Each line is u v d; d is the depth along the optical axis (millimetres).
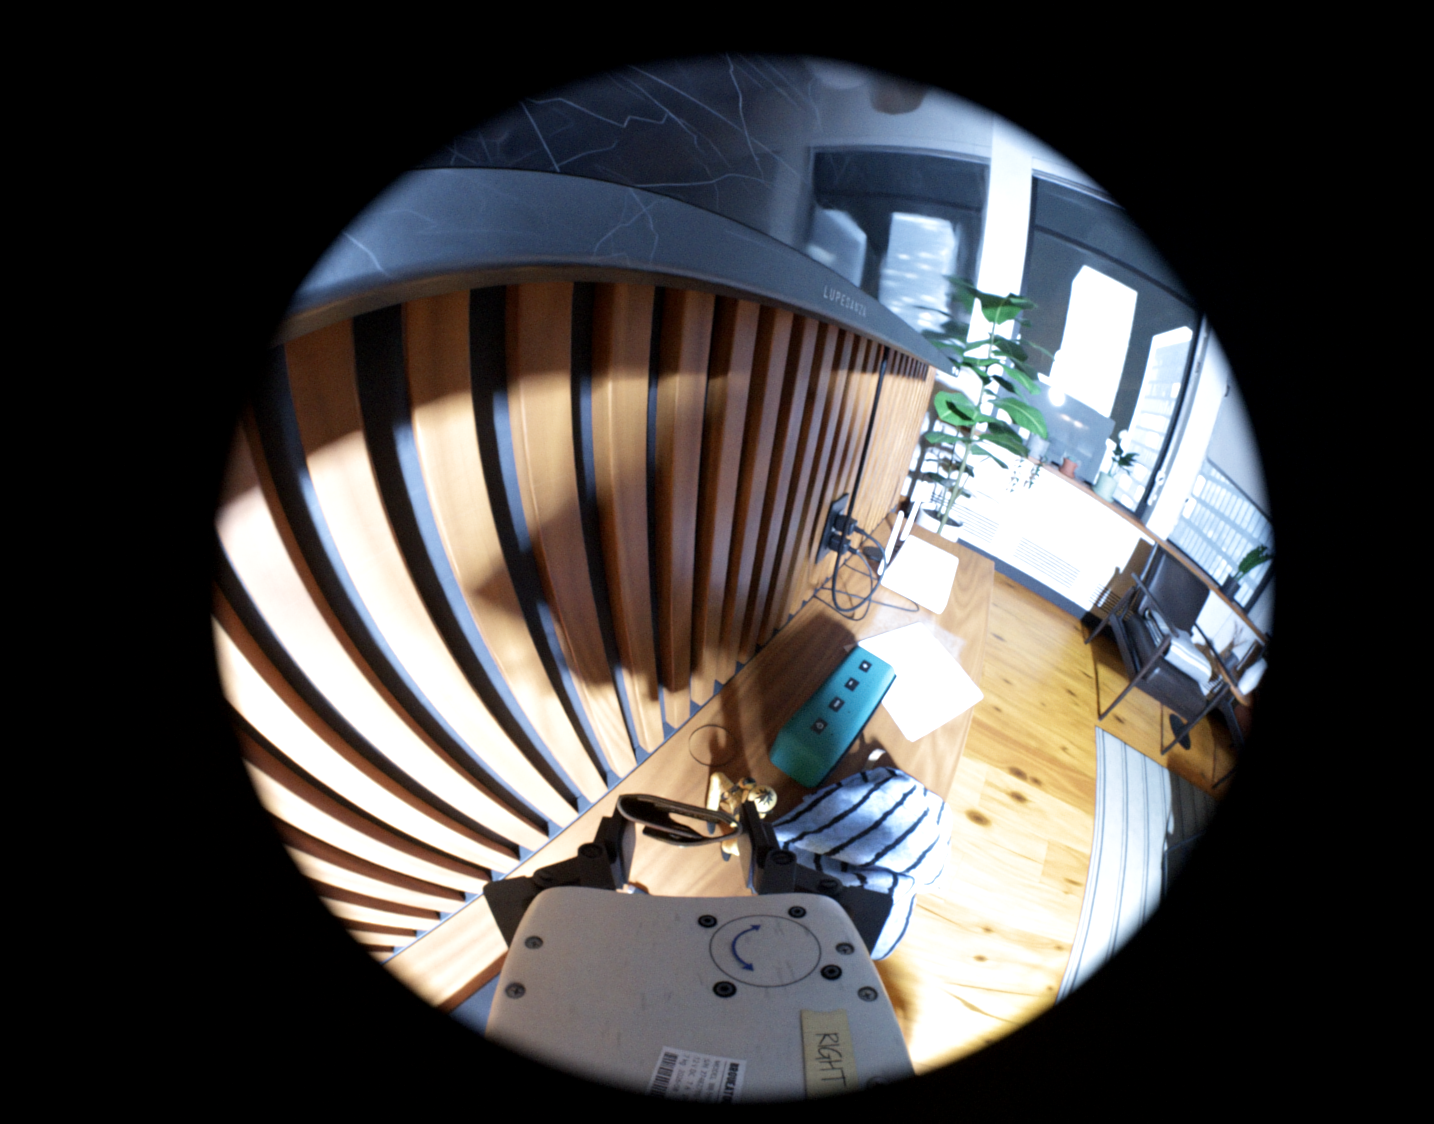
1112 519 1320
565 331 126
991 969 376
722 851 324
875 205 104
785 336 256
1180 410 827
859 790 369
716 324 215
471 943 160
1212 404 584
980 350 1537
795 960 54
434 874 156
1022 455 1114
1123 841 556
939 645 626
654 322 180
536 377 128
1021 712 1127
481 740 182
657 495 257
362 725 102
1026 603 1746
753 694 512
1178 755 774
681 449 232
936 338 311
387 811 117
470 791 183
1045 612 1699
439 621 153
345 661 91
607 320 142
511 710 223
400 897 119
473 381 117
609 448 186
